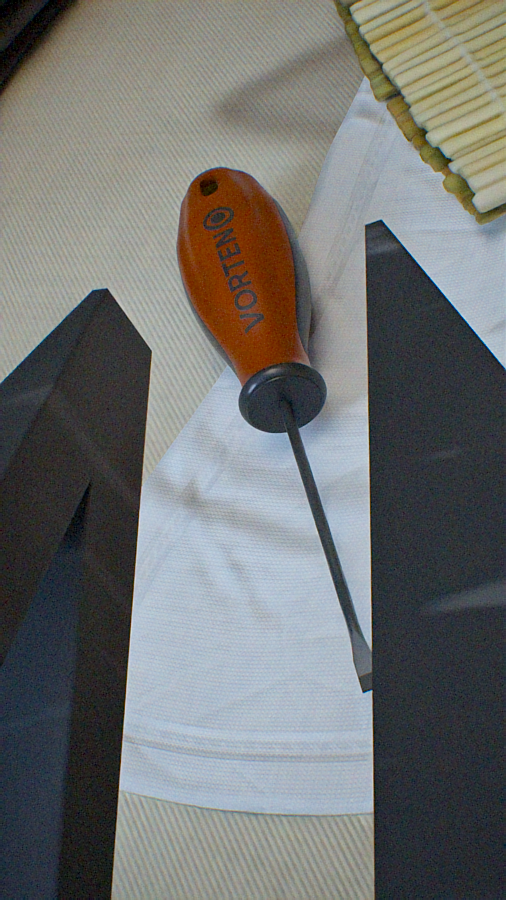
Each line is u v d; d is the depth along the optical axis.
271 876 0.275
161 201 0.405
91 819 0.131
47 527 0.129
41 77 0.464
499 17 0.386
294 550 0.317
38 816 0.128
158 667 0.311
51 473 0.131
